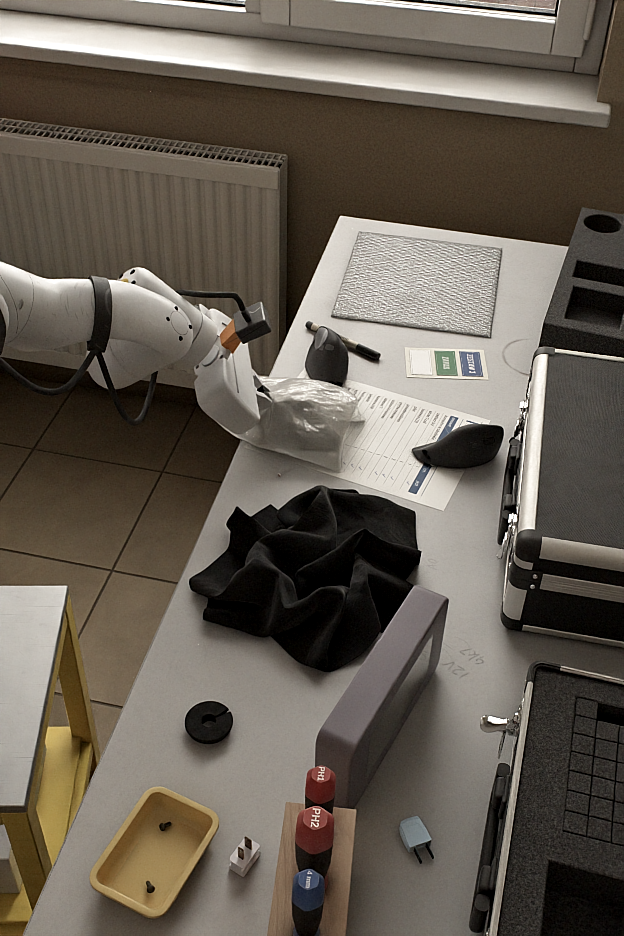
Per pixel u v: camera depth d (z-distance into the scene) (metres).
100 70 2.223
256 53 2.170
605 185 2.135
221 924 1.005
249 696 1.197
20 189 2.339
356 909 1.018
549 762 1.036
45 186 2.319
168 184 2.250
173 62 2.127
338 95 2.089
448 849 1.066
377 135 2.177
